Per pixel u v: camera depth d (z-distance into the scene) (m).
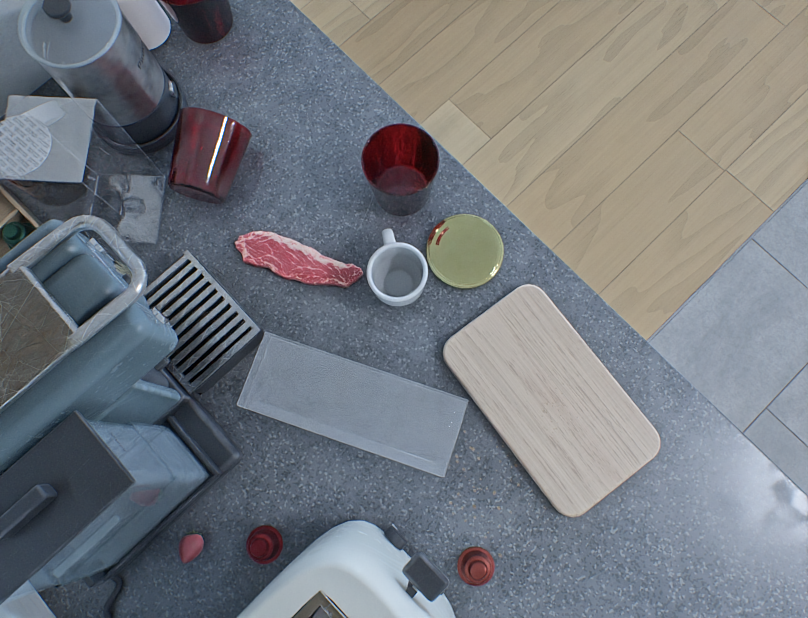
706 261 1.668
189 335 0.681
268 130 0.774
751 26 1.811
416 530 0.673
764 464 0.680
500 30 1.824
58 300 0.490
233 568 0.669
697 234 1.684
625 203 1.706
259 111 0.779
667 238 1.683
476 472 0.684
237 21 0.807
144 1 0.739
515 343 0.699
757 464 0.680
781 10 1.820
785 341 1.620
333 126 0.773
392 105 0.778
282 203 0.754
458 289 0.727
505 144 1.749
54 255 0.498
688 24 1.816
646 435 0.675
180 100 0.756
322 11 1.848
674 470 0.681
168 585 0.666
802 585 0.654
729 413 1.584
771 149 1.731
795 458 1.558
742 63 1.787
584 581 0.659
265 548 0.645
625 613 0.652
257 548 0.645
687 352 1.619
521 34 1.820
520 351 0.697
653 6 1.830
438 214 0.747
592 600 0.655
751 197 1.703
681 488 0.677
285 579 0.491
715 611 0.651
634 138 1.745
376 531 0.629
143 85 0.679
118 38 0.617
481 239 0.728
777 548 0.662
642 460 0.670
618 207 1.704
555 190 1.718
